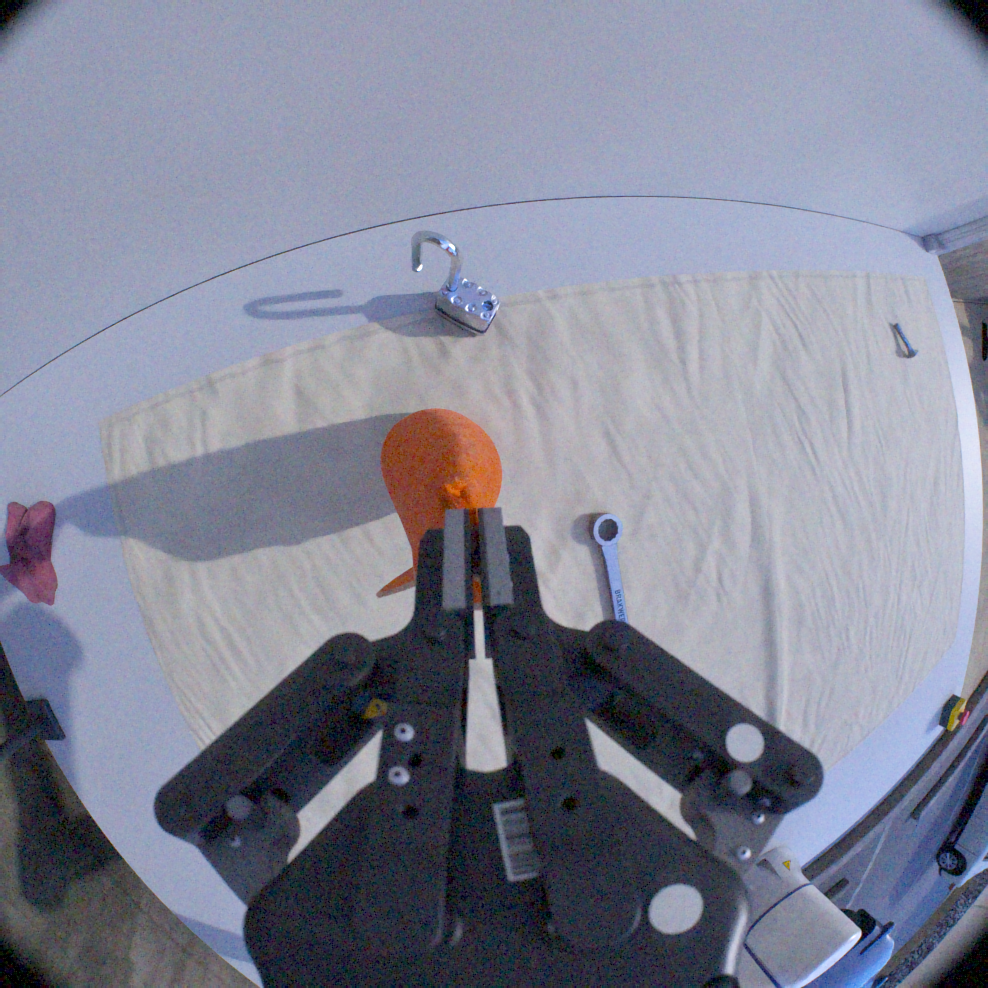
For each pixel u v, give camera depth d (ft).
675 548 1.457
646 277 1.408
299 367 1.246
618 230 1.389
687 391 1.444
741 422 1.487
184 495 1.199
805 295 1.539
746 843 0.170
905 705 1.866
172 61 0.361
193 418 1.195
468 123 0.854
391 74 0.621
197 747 1.218
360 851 0.169
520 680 0.257
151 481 1.176
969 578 1.973
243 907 1.240
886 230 1.686
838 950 0.783
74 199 0.526
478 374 1.331
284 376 1.239
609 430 1.402
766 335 1.500
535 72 0.693
